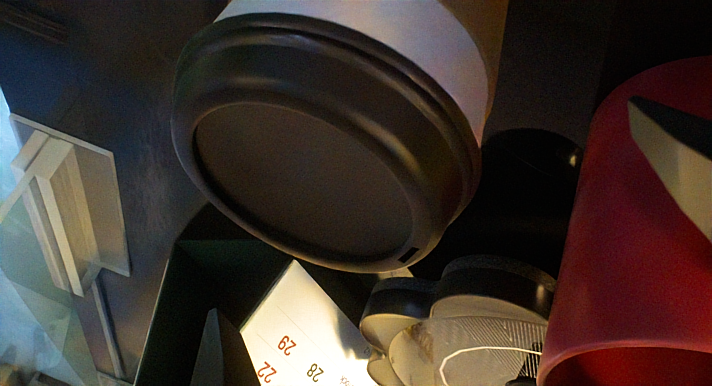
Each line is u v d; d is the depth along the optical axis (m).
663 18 0.220
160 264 0.484
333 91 0.129
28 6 0.312
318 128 0.137
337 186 0.150
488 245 0.345
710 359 0.247
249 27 0.135
